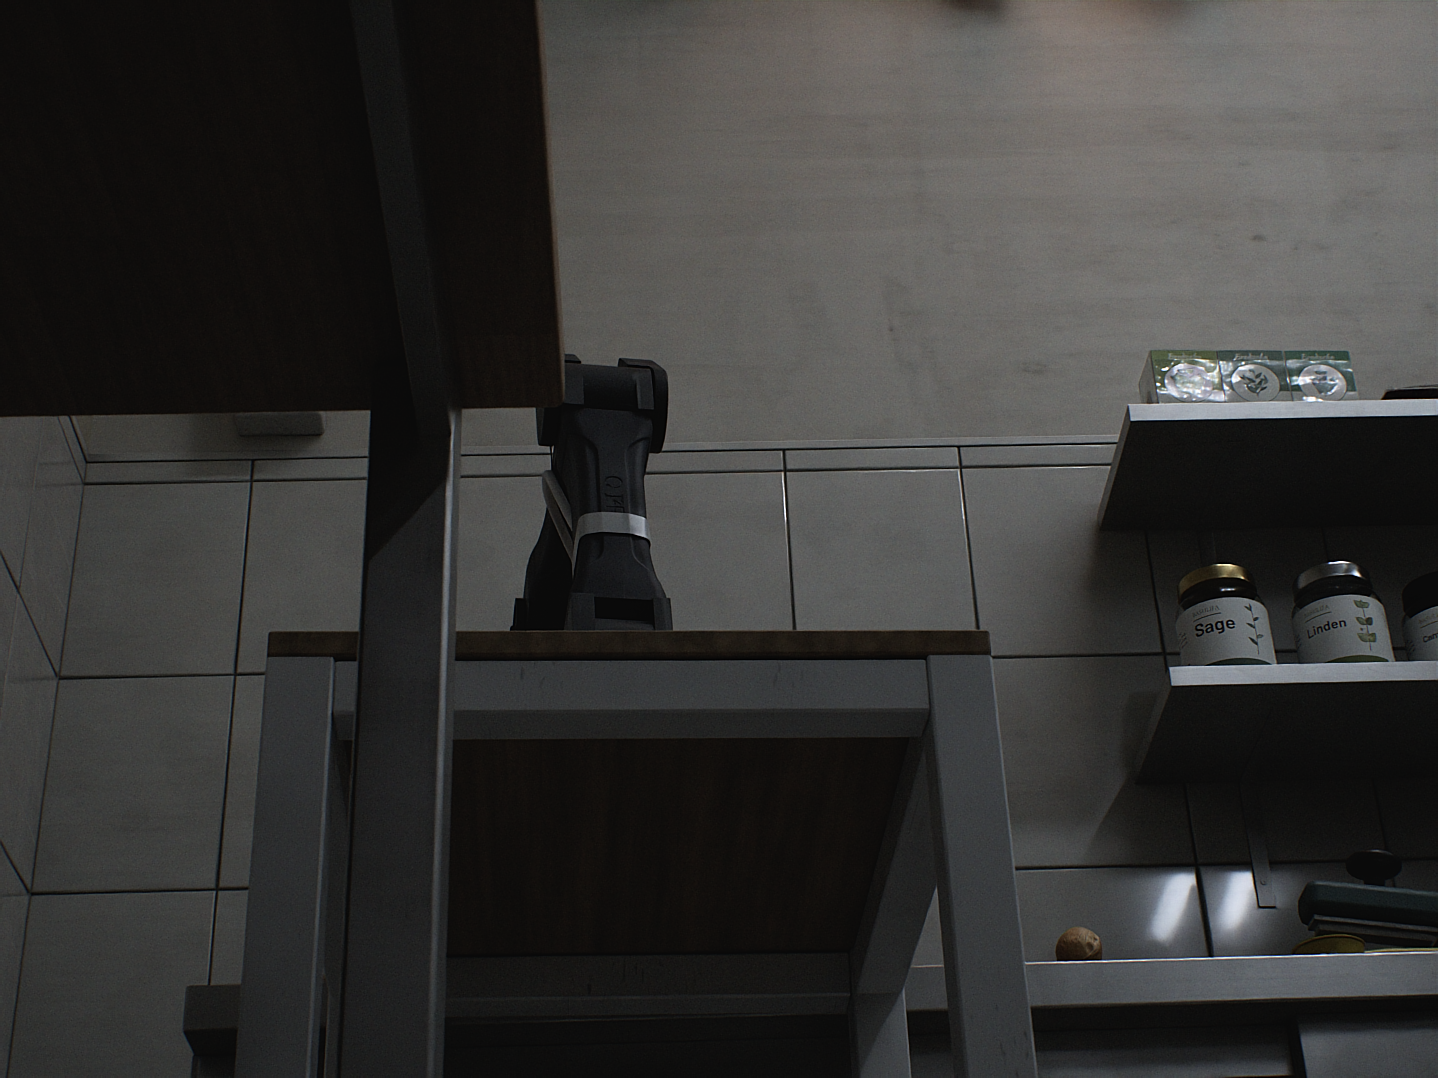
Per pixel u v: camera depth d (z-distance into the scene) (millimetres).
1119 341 2841
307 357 1015
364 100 882
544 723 1277
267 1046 1157
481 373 1030
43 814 2478
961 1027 1186
